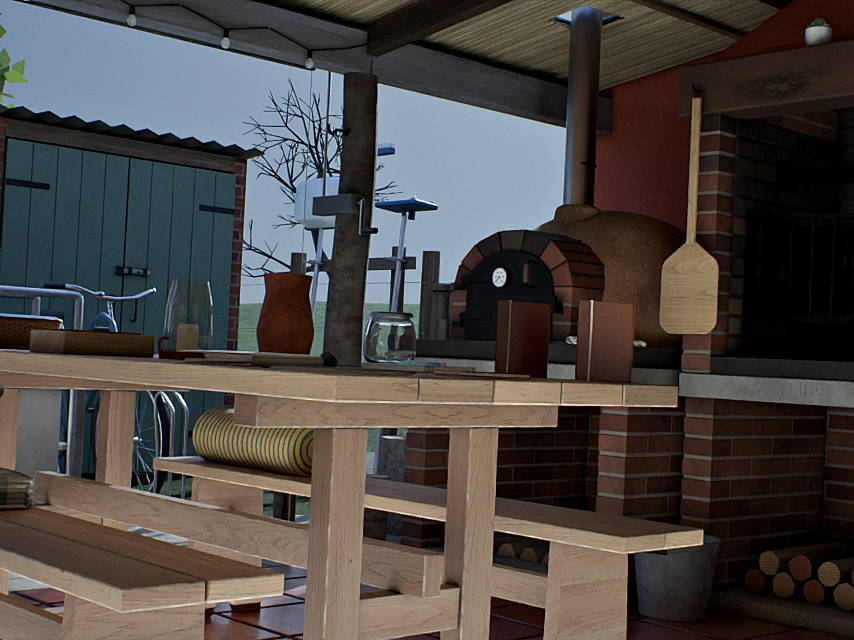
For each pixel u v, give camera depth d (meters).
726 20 5.022
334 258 4.777
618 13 4.889
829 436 4.802
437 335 6.903
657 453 4.393
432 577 2.346
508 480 5.305
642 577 4.072
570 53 4.929
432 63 5.036
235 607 3.812
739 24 5.088
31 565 1.986
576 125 4.882
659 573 4.019
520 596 2.926
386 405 2.325
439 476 5.033
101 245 7.452
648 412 4.356
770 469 4.551
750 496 4.474
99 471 3.522
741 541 4.432
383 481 3.454
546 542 4.959
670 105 5.575
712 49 5.372
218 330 8.008
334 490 2.251
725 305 4.349
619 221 4.783
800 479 4.690
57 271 7.263
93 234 7.414
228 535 2.792
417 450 5.019
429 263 7.046
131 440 3.547
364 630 2.312
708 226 4.328
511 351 2.653
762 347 4.480
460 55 5.253
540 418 2.611
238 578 1.910
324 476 2.261
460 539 2.484
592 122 4.889
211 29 4.334
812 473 4.756
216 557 2.078
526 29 5.027
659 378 4.355
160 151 7.738
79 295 5.972
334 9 4.717
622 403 2.378
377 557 2.429
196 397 7.904
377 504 3.110
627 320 2.510
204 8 4.314
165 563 1.997
